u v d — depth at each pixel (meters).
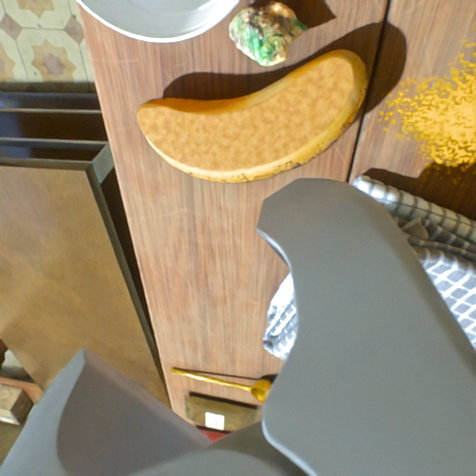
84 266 1.082
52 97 1.224
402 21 0.222
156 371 1.410
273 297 0.387
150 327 1.747
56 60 1.173
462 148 0.263
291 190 0.103
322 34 0.234
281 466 0.054
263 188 0.315
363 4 0.220
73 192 0.905
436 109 0.250
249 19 0.217
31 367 1.594
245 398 0.561
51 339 1.401
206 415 0.577
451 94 0.242
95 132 1.121
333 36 0.234
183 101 0.253
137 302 1.187
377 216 0.061
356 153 0.282
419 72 0.238
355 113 0.226
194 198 0.336
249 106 0.235
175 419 0.127
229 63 0.255
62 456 0.069
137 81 0.276
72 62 1.168
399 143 0.269
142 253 0.396
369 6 0.220
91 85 1.205
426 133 0.261
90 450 0.079
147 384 1.493
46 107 1.252
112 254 1.025
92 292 1.158
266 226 0.089
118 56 0.266
